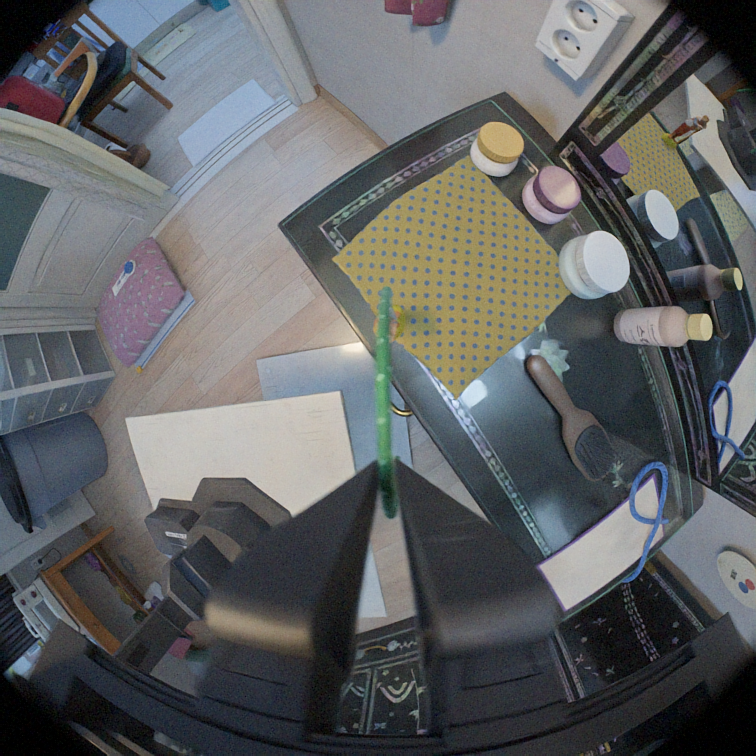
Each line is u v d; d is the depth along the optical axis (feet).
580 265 0.936
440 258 1.147
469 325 1.171
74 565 3.852
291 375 3.654
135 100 3.323
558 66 0.643
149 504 4.350
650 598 1.678
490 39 0.763
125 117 3.398
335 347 3.555
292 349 3.657
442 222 1.125
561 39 0.473
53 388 2.711
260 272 3.570
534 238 1.088
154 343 3.761
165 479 1.433
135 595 4.865
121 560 4.811
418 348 1.202
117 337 3.279
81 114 2.045
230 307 3.670
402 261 1.163
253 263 3.564
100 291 3.691
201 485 1.368
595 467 1.095
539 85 0.824
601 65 0.477
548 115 0.947
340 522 0.216
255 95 3.167
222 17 2.859
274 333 3.654
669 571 1.930
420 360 1.207
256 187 3.421
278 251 3.513
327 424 1.277
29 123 0.690
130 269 3.039
